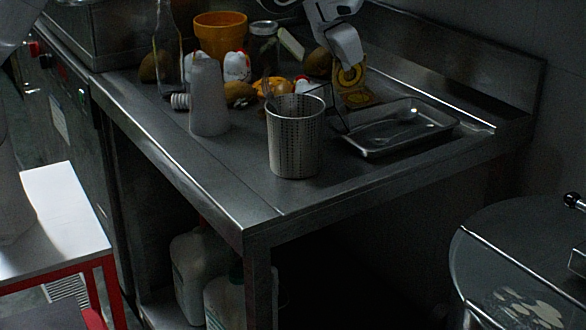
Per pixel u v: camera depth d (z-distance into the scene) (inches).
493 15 55.16
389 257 79.23
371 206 46.27
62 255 49.33
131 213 70.59
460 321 35.13
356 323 73.69
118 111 57.25
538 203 41.19
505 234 38.26
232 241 42.00
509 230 38.61
